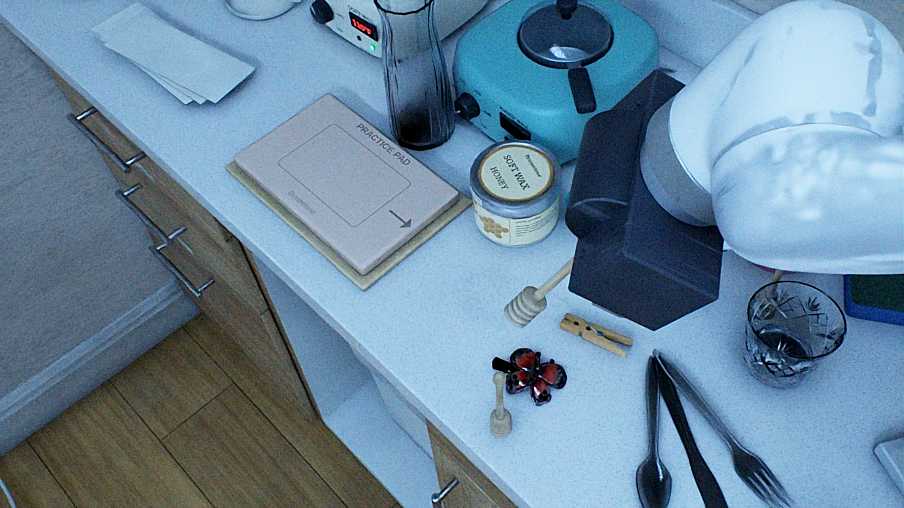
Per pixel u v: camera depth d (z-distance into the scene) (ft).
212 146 3.579
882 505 2.578
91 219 5.465
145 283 6.111
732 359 2.867
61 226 5.340
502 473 2.680
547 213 3.081
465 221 3.271
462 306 3.046
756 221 1.243
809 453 2.673
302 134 3.474
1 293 5.328
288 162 3.388
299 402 5.440
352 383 5.616
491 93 3.254
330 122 3.506
